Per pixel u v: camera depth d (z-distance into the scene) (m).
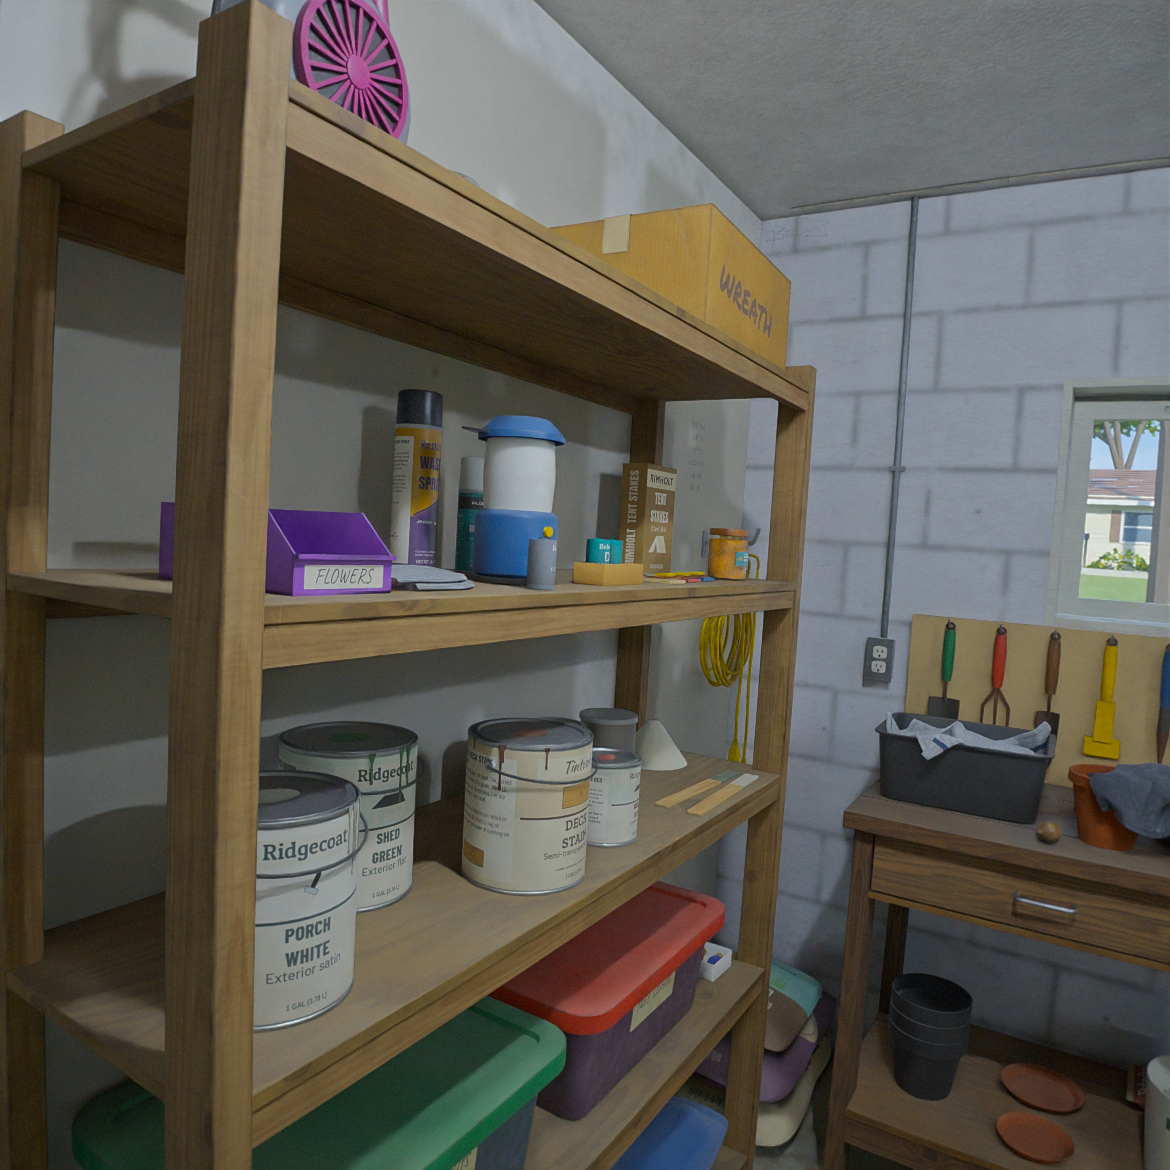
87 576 0.794
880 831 1.718
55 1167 0.914
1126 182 1.945
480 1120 0.947
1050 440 2.047
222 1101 0.629
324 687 1.200
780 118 1.829
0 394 0.778
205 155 0.603
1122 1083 1.909
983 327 2.122
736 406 2.375
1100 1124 1.761
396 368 1.267
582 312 1.167
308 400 1.135
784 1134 1.887
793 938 2.415
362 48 0.836
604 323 1.220
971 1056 2.003
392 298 1.149
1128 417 2.041
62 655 0.888
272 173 0.603
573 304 1.129
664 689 2.130
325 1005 0.774
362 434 1.221
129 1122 0.906
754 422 2.453
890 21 1.456
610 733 1.564
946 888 1.681
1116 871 1.495
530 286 1.058
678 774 1.671
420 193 0.735
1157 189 1.912
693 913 1.541
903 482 2.235
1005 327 2.095
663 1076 1.357
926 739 1.785
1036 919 1.594
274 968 0.738
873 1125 1.761
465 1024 1.146
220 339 0.595
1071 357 2.018
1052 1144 1.687
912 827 1.685
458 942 0.930
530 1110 1.095
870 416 2.277
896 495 2.227
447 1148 0.899
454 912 1.004
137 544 0.949
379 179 0.694
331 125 0.648
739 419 2.400
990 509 2.123
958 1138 1.707
